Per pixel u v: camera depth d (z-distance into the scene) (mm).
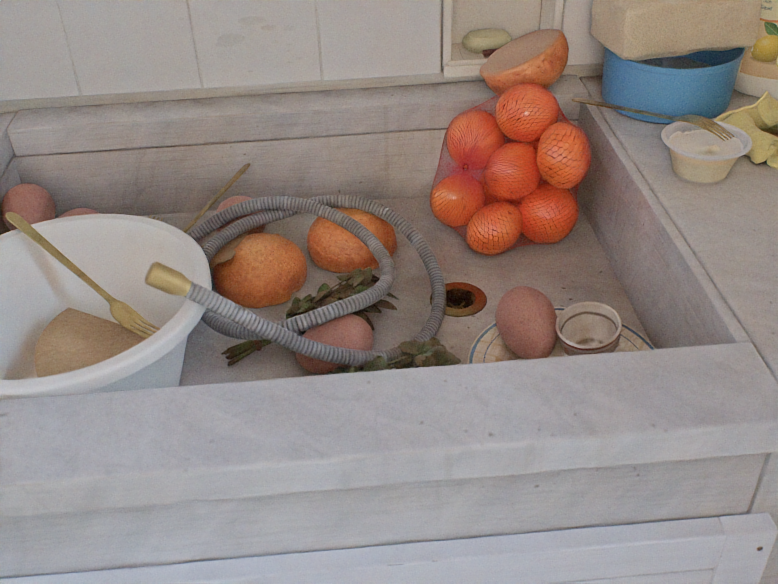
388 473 604
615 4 946
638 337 855
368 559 706
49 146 1047
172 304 855
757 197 850
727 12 947
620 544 711
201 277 773
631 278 922
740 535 715
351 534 712
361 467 598
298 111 1046
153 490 595
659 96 965
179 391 652
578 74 1118
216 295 739
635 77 968
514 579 727
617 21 945
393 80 1102
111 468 591
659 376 648
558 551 709
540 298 826
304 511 690
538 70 974
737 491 718
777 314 701
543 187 996
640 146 946
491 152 965
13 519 668
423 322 916
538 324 813
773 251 774
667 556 724
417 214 1094
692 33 955
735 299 719
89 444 610
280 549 716
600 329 847
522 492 697
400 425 615
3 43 1028
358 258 975
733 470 702
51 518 671
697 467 696
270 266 934
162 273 713
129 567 714
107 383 681
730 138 888
